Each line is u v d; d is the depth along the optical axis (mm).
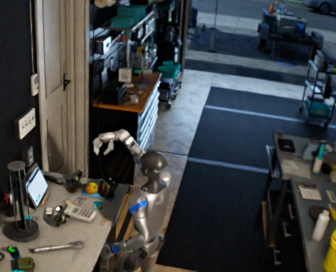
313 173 2695
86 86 3506
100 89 3966
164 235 3491
